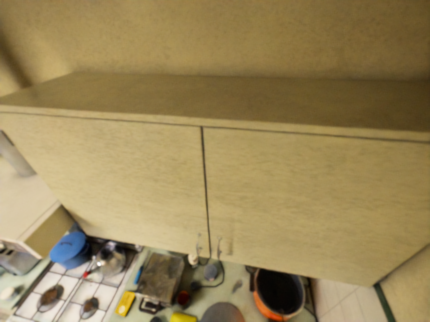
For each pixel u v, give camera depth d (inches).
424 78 20.13
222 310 42.07
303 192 17.47
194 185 19.77
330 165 15.14
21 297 46.19
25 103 18.17
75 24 23.48
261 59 21.95
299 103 16.46
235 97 17.97
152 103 17.33
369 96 17.29
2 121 19.35
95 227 30.75
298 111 15.21
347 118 14.05
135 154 18.61
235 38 21.17
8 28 25.40
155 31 22.26
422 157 13.31
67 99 18.73
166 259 47.54
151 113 15.64
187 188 20.28
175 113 15.51
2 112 18.62
